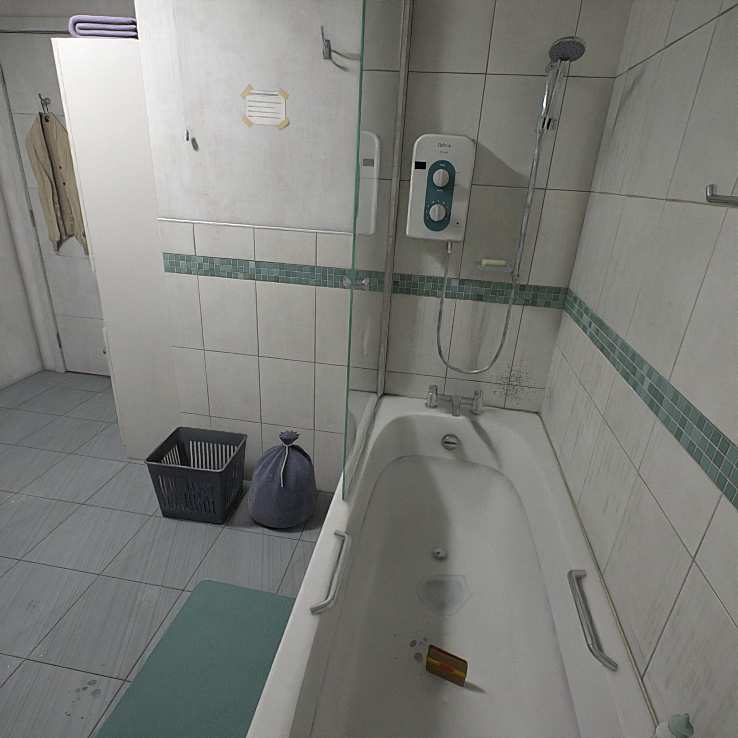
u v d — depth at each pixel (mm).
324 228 1790
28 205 2881
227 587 1698
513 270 1663
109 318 2120
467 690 1288
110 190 1892
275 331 1977
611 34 1419
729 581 688
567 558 1197
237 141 1721
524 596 1466
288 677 866
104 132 1808
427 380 1948
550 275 1711
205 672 1410
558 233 1653
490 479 1853
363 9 864
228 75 1643
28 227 2929
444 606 1536
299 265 1852
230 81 1649
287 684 854
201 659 1447
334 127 1650
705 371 807
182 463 2198
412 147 1625
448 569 1680
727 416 735
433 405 1897
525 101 1520
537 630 1311
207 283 1944
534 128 1544
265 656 1466
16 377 3135
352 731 1172
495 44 1475
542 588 1340
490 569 1684
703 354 819
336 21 1530
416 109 1579
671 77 1068
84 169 1876
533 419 1860
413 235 1650
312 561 1125
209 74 1651
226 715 1303
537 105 1519
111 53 1696
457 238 1630
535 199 1624
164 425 2300
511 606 1521
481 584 1625
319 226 1790
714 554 728
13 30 2511
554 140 1548
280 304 1927
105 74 1727
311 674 930
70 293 3082
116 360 2200
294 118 1661
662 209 1038
